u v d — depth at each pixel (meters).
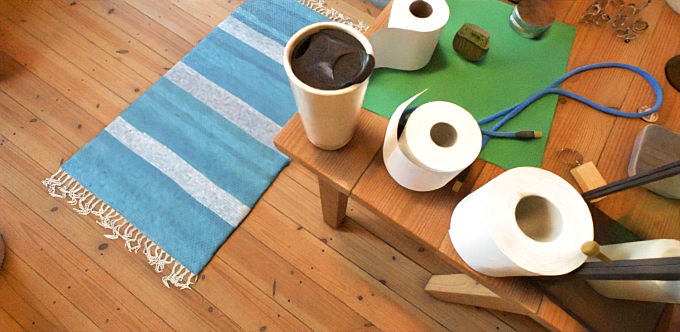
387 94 0.458
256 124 1.169
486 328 0.948
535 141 0.437
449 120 0.350
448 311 0.962
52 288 0.954
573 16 0.528
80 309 0.935
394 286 0.984
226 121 1.170
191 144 1.133
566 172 0.424
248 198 1.067
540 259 0.289
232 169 1.103
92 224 1.026
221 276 0.980
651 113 0.452
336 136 0.371
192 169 1.098
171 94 1.206
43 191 1.062
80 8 1.354
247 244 1.018
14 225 1.019
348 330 0.935
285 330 0.931
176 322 0.929
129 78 1.235
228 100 1.203
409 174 0.363
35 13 1.335
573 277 0.295
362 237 1.037
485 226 0.300
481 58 0.471
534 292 0.367
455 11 0.521
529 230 0.354
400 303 0.966
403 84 0.465
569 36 0.508
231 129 1.159
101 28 1.319
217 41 1.305
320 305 0.958
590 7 0.536
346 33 0.308
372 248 1.025
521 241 0.295
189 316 0.937
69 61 1.268
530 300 0.364
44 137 1.133
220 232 1.022
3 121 1.151
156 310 0.939
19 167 1.090
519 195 0.311
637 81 0.482
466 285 0.697
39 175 1.081
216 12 1.370
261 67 1.263
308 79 0.287
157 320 0.930
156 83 1.222
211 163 1.108
